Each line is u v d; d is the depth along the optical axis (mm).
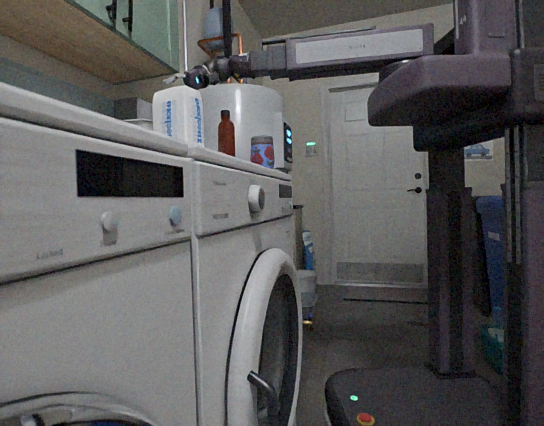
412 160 3165
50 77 1095
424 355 1773
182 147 445
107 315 313
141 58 1136
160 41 1168
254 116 1550
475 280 2398
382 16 3124
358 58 900
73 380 274
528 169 725
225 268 583
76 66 1181
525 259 728
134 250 346
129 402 303
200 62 2142
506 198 778
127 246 334
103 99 1322
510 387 778
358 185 3339
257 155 1065
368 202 3309
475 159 2908
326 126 3314
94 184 293
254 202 683
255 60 974
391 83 804
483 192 2895
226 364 577
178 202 429
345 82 3242
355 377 1100
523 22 719
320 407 1360
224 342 571
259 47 989
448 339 1074
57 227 257
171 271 420
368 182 3314
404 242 3213
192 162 488
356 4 2924
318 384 1536
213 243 539
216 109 1543
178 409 427
